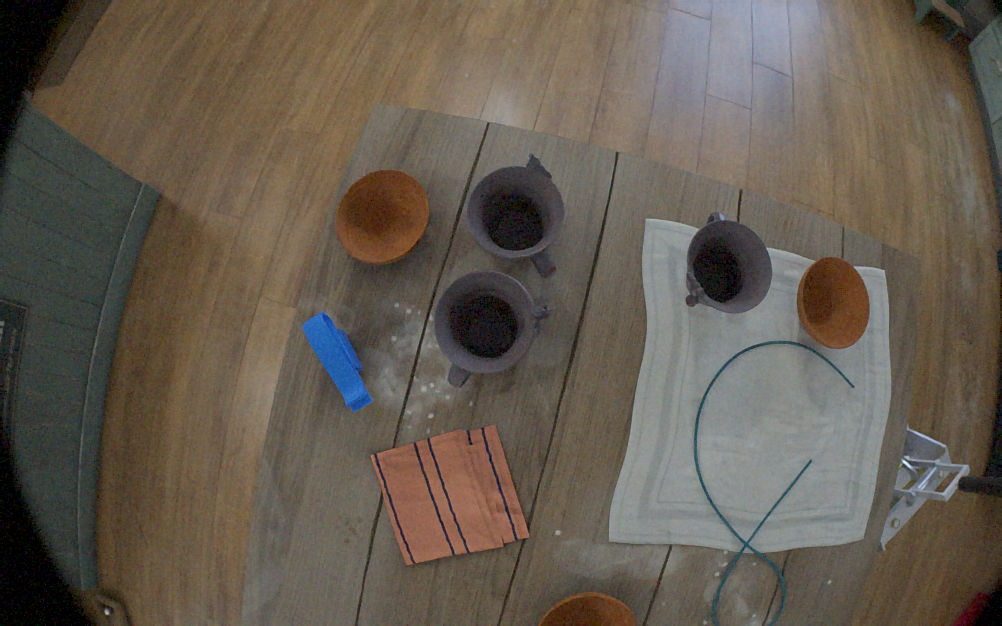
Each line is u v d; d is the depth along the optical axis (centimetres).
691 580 53.1
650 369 58.4
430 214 62.6
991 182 153.5
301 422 57.2
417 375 58.5
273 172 150.9
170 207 149.2
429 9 164.5
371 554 53.9
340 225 57.5
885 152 153.8
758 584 52.6
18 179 76.7
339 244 61.8
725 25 163.9
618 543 54.4
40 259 93.7
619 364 58.8
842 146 153.6
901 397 57.3
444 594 52.9
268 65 160.9
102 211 120.6
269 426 57.0
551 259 54.3
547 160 64.1
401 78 157.6
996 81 139.2
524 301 52.3
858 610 119.1
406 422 57.4
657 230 62.0
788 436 56.6
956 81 165.5
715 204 62.9
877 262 61.5
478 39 160.8
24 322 88.3
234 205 148.7
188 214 148.4
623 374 58.5
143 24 173.1
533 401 57.9
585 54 159.3
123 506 125.7
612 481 56.0
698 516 54.8
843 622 50.4
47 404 101.3
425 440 56.8
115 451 130.1
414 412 57.6
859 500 54.4
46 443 99.6
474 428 57.3
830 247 61.8
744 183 149.6
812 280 58.8
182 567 122.4
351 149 152.0
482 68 158.0
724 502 55.1
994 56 137.1
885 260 61.5
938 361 137.0
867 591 120.6
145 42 169.5
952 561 119.8
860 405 57.2
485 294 55.4
